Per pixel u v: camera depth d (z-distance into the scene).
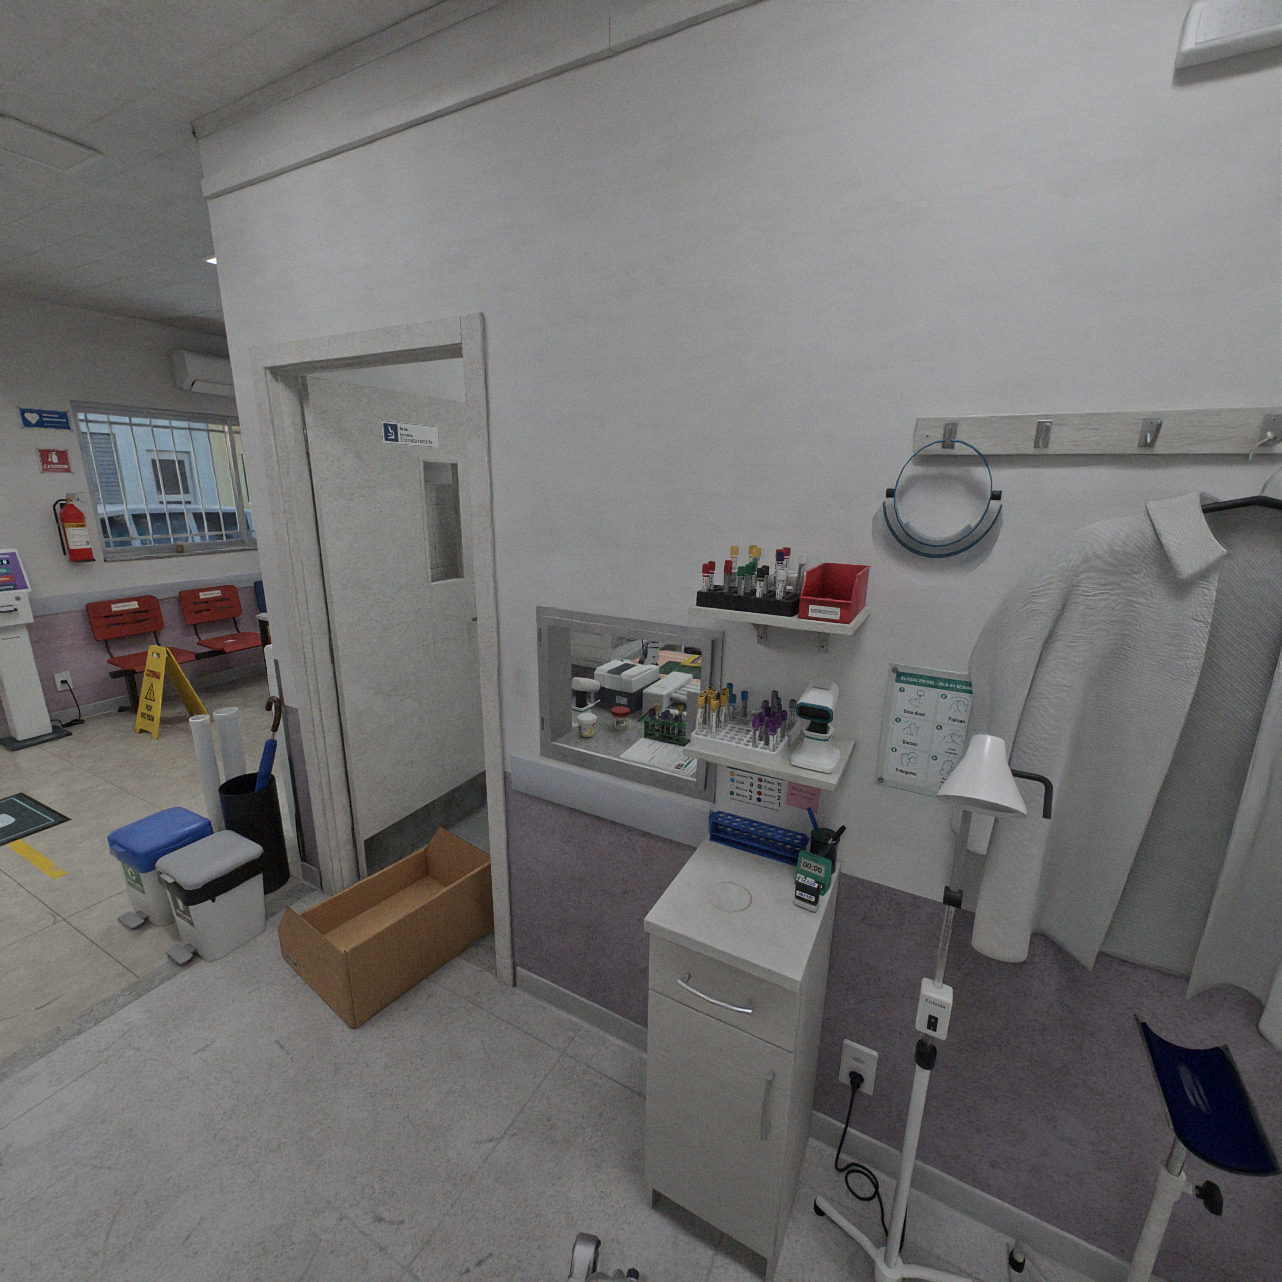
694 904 1.256
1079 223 0.974
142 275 3.340
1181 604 0.944
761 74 1.141
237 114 1.804
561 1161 1.554
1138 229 0.943
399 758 2.670
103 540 4.372
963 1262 1.365
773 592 1.205
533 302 1.477
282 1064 1.798
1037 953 1.248
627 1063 1.819
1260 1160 0.836
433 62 1.464
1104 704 1.055
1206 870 1.074
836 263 1.149
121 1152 1.557
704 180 1.229
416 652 2.676
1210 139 0.886
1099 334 0.991
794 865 1.388
